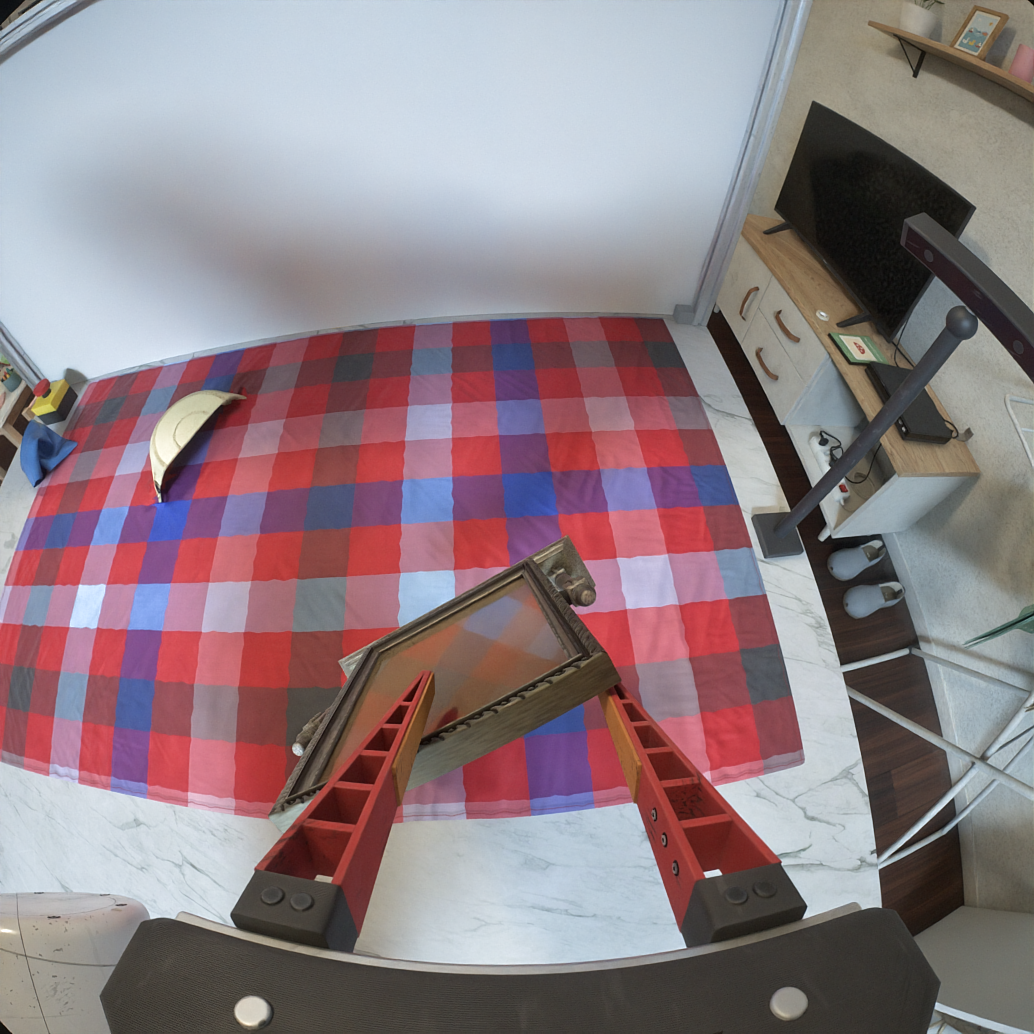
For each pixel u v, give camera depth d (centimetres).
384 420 63.0
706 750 43.4
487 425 62.9
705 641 49.3
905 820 98.5
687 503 58.0
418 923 34.3
